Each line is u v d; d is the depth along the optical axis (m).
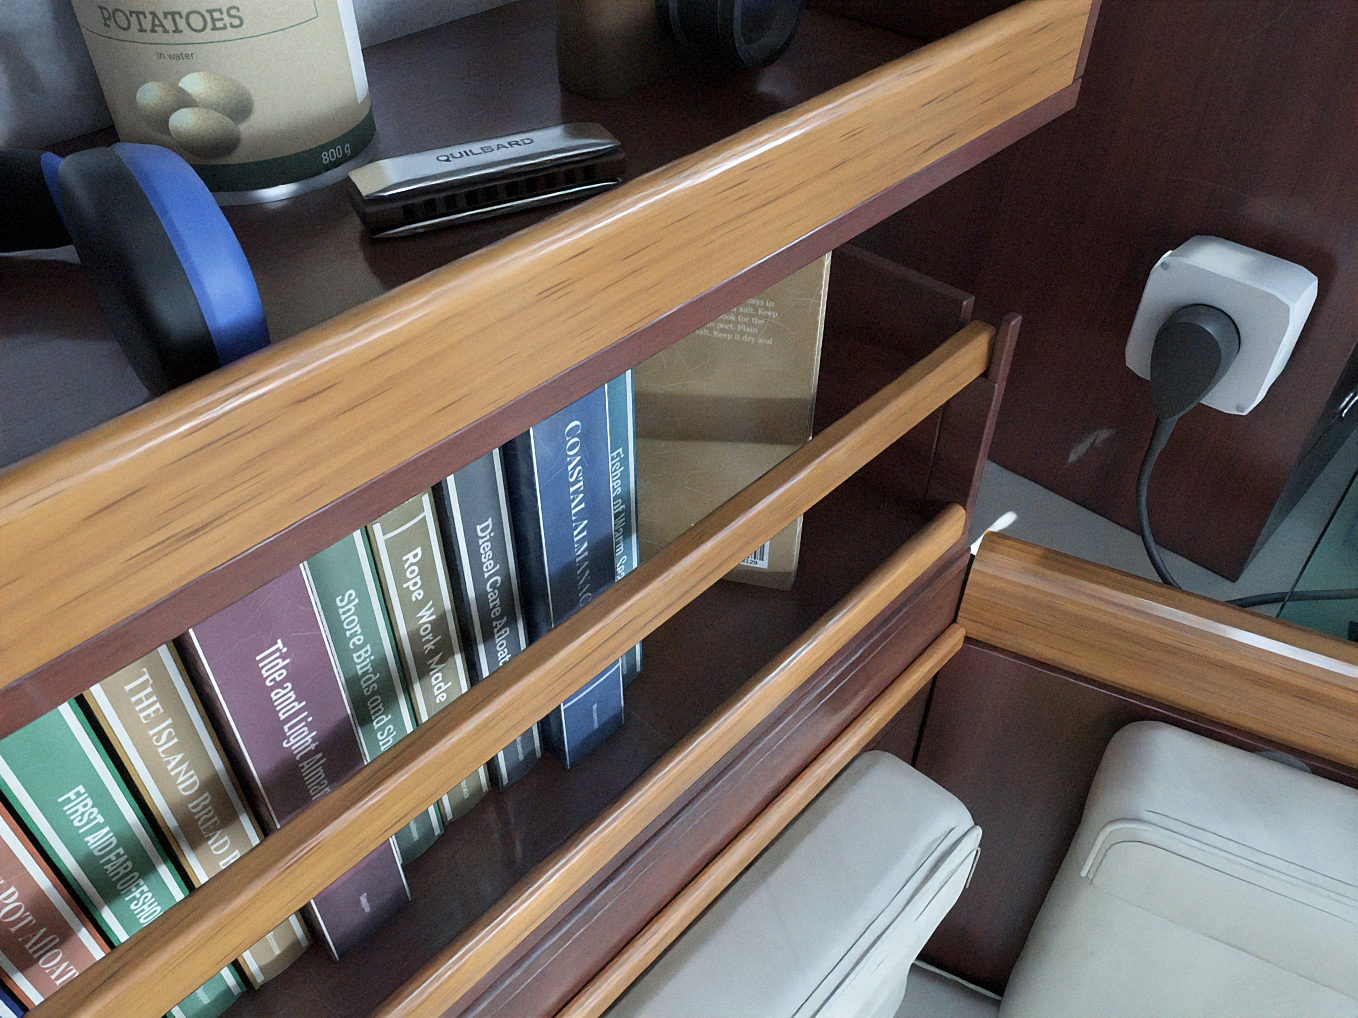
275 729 0.389
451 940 0.476
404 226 0.390
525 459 0.430
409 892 0.510
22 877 0.357
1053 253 0.729
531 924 0.499
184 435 0.246
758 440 0.591
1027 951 0.867
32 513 0.228
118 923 0.403
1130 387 0.739
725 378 0.569
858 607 0.623
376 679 0.444
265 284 0.370
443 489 0.419
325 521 0.290
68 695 0.256
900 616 0.670
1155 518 0.777
